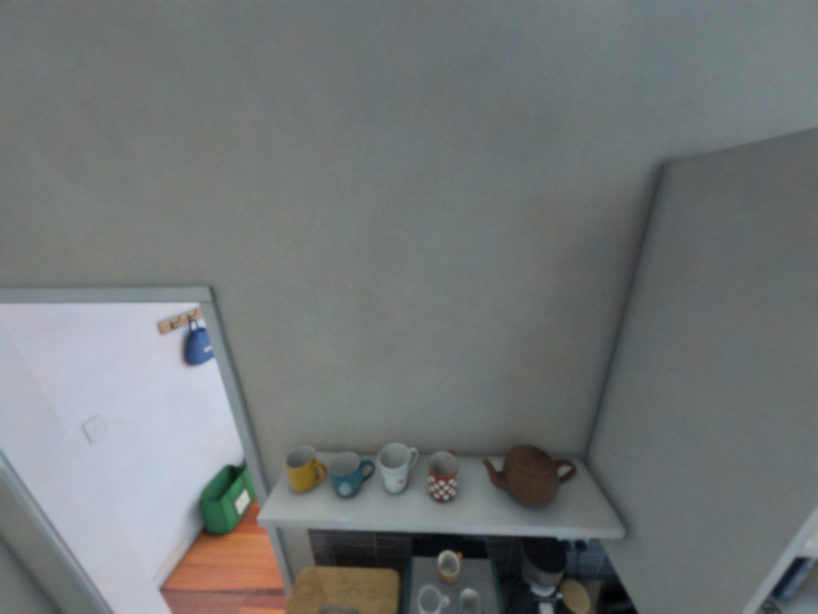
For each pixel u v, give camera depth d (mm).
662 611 565
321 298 694
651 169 568
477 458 837
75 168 611
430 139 565
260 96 551
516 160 572
